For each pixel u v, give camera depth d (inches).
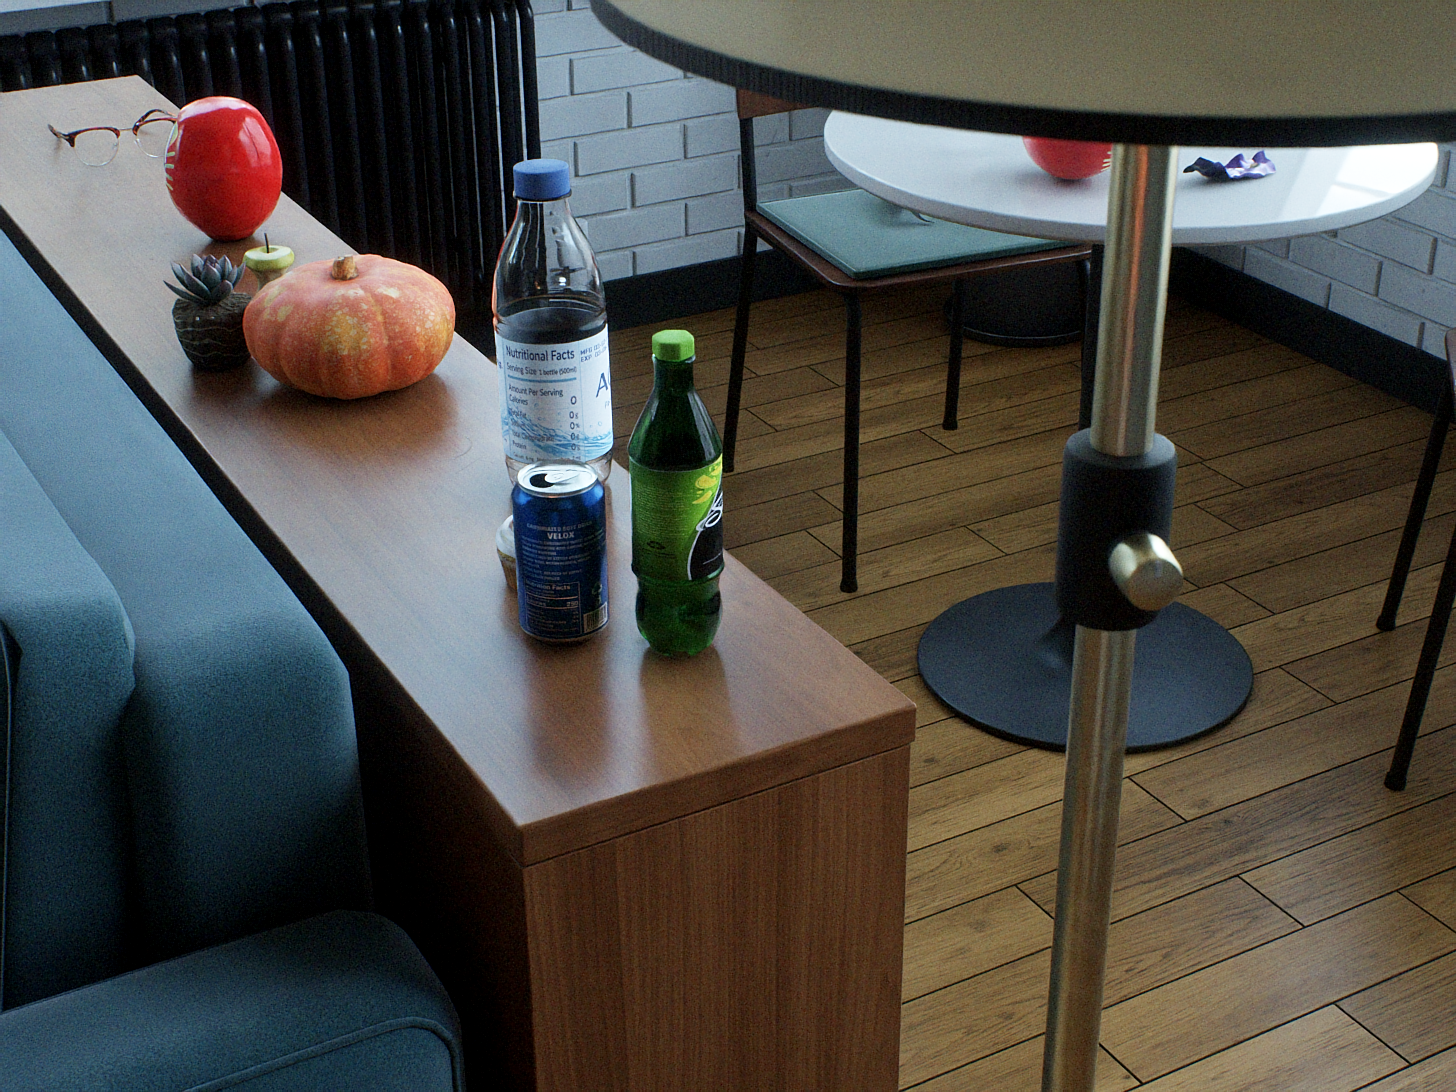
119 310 81.99
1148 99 21.39
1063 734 106.47
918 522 129.08
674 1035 56.08
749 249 127.08
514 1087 56.25
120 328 80.28
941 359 152.45
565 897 52.30
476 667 57.52
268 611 55.01
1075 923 34.54
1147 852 98.39
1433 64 21.25
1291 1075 84.75
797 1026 58.30
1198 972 90.55
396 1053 52.20
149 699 51.94
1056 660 111.57
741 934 55.82
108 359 81.12
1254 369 150.40
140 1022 51.39
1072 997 35.21
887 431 141.20
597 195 152.99
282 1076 50.96
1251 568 123.45
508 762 53.30
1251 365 151.06
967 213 90.35
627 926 53.71
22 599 51.78
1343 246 147.57
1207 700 109.17
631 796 52.07
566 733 54.50
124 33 127.52
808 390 147.51
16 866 52.38
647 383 148.80
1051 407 144.59
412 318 72.59
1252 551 125.37
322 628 62.63
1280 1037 86.80
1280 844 98.89
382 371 72.42
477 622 59.75
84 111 107.30
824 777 55.05
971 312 155.63
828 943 57.60
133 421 66.01
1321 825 100.24
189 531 59.13
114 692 51.77
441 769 55.41
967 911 94.48
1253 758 105.42
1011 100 21.77
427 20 135.93
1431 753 105.75
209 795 53.03
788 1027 58.14
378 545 64.04
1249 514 129.79
